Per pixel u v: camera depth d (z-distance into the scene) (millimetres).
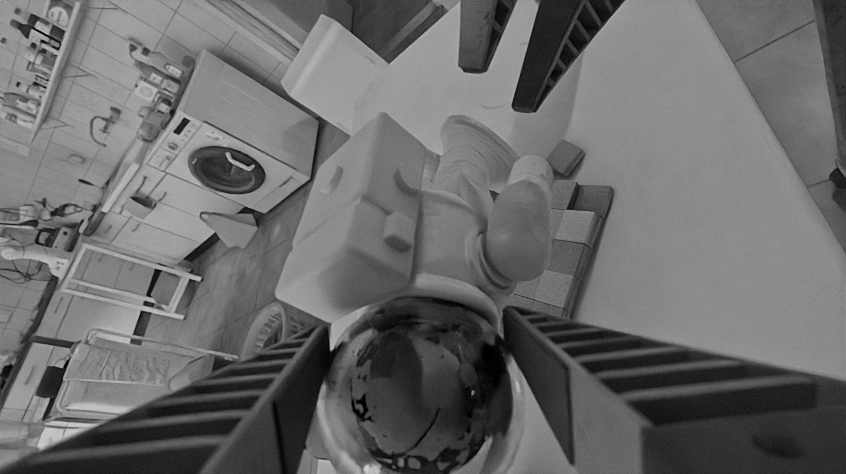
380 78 902
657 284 362
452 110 671
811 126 954
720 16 1204
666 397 67
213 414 76
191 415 76
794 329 290
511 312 128
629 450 61
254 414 74
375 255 117
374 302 139
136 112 3123
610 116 458
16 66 2781
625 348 94
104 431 74
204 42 2634
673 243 365
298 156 2782
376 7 3142
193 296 3716
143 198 3063
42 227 4275
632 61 464
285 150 2720
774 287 306
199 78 2448
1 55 2710
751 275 318
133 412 81
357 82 2264
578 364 82
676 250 362
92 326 4064
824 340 278
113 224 3432
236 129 2505
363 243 116
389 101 835
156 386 2115
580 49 199
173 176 2906
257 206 3068
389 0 3011
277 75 2846
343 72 2208
